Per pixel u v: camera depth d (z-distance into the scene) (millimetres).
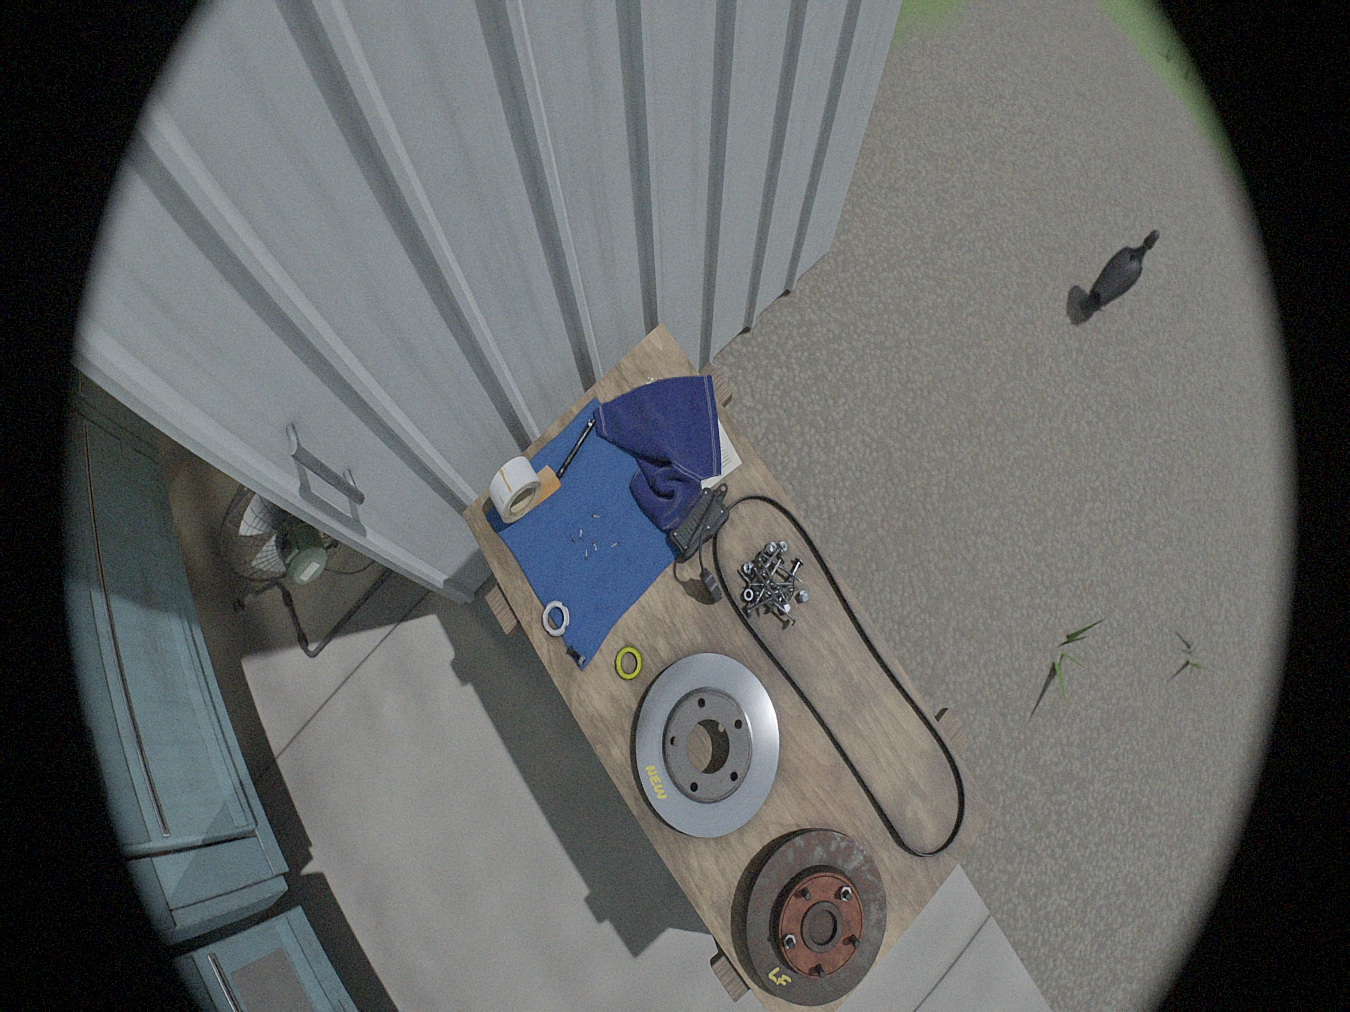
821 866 990
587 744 1801
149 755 900
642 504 1204
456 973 1606
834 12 1124
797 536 1203
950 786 1071
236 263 573
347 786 1752
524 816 1743
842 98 1396
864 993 1585
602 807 1753
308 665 1853
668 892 1686
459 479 1356
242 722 1792
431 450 1186
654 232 1248
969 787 1069
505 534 1207
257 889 1071
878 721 1108
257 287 622
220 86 415
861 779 1071
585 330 1319
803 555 1193
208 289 557
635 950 1639
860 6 1136
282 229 605
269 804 1721
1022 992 1542
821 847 1006
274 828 1699
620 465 1242
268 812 1713
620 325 1461
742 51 1034
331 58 503
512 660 1866
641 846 1722
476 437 1307
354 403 924
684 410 1268
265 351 699
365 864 1687
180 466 2056
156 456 1460
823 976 893
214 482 2033
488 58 678
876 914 970
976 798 1062
